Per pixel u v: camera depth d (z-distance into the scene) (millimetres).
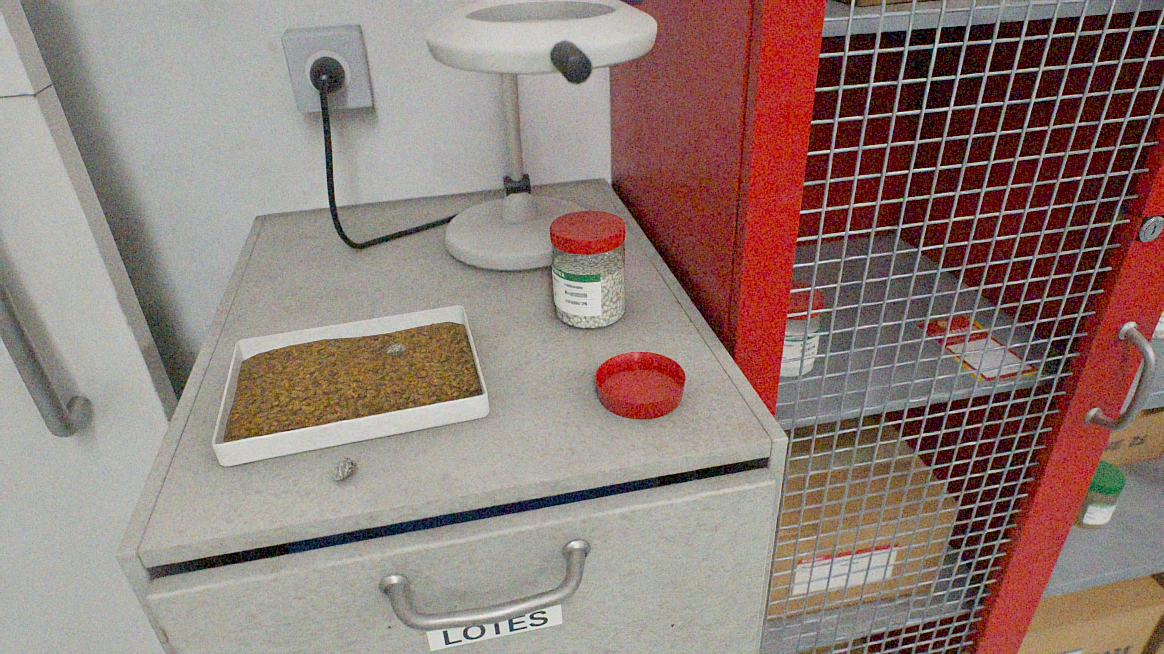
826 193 616
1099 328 755
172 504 516
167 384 872
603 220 681
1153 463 1290
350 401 594
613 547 544
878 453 1083
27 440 835
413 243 873
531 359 656
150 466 886
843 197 1126
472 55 468
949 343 905
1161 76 718
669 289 757
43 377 744
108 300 776
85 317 779
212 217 956
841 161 1094
